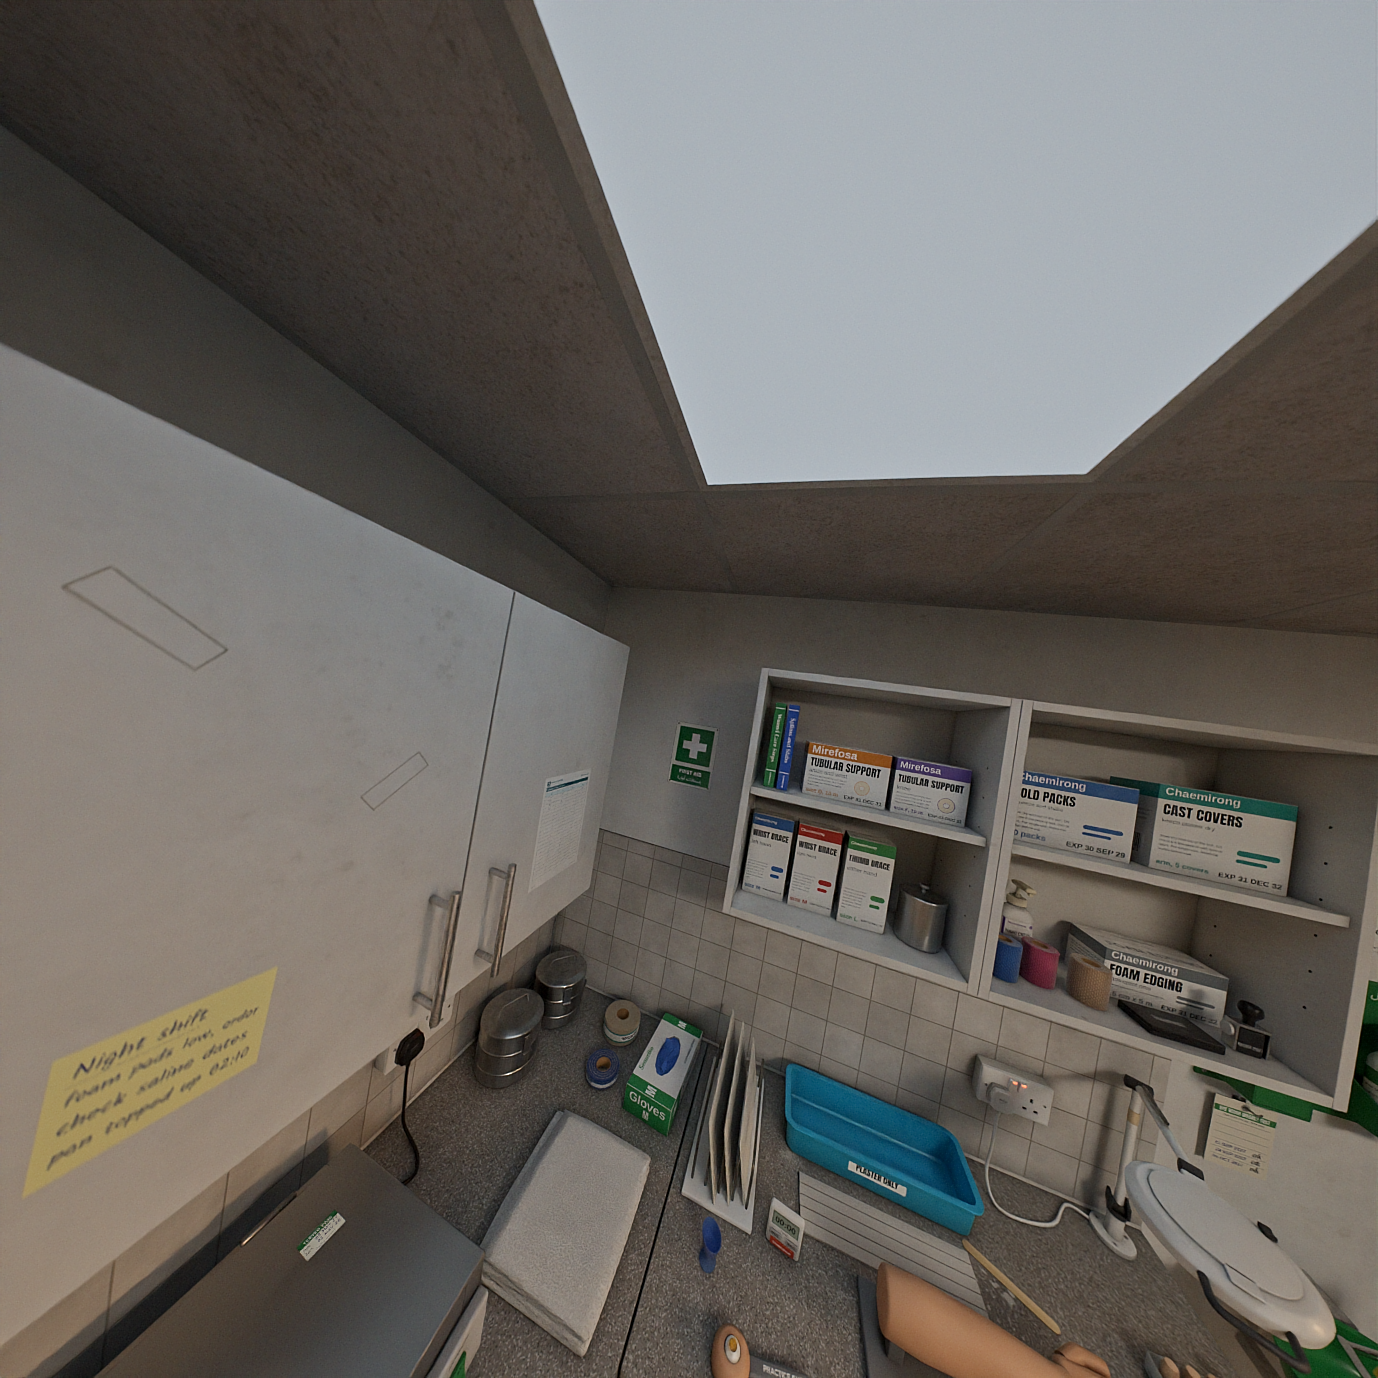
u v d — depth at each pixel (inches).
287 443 18.51
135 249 13.48
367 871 14.44
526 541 35.01
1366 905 20.77
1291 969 23.47
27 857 7.56
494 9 7.87
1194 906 29.77
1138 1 6.50
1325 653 29.13
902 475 20.60
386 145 10.44
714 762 44.75
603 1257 23.16
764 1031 40.45
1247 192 8.50
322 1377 15.31
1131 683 33.05
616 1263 23.61
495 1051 33.57
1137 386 13.57
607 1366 19.99
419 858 16.54
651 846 46.13
